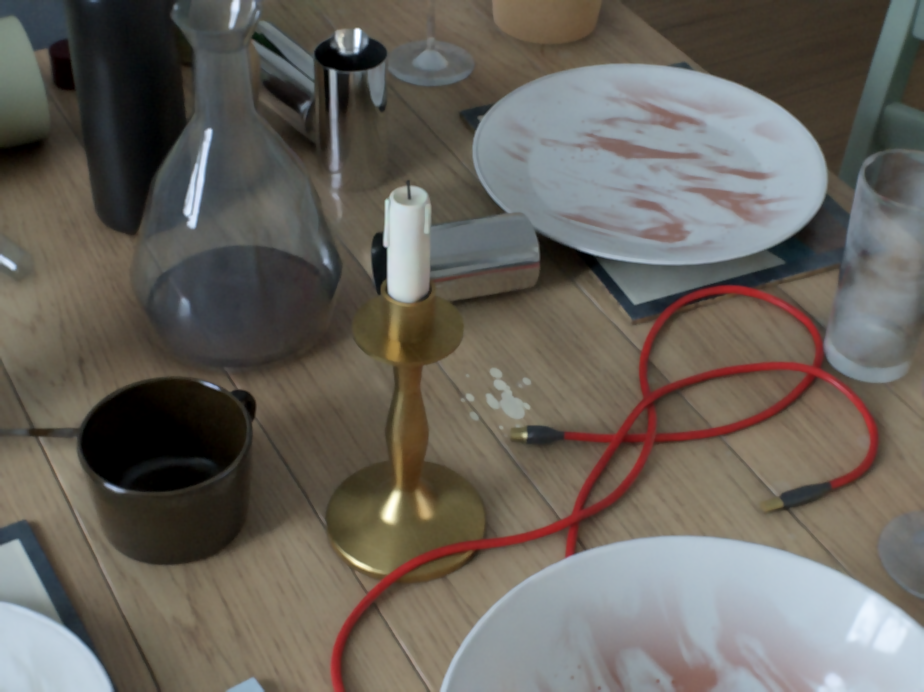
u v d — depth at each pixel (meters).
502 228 1.065
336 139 1.159
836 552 0.924
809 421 1.010
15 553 0.897
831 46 2.907
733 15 2.986
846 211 1.190
